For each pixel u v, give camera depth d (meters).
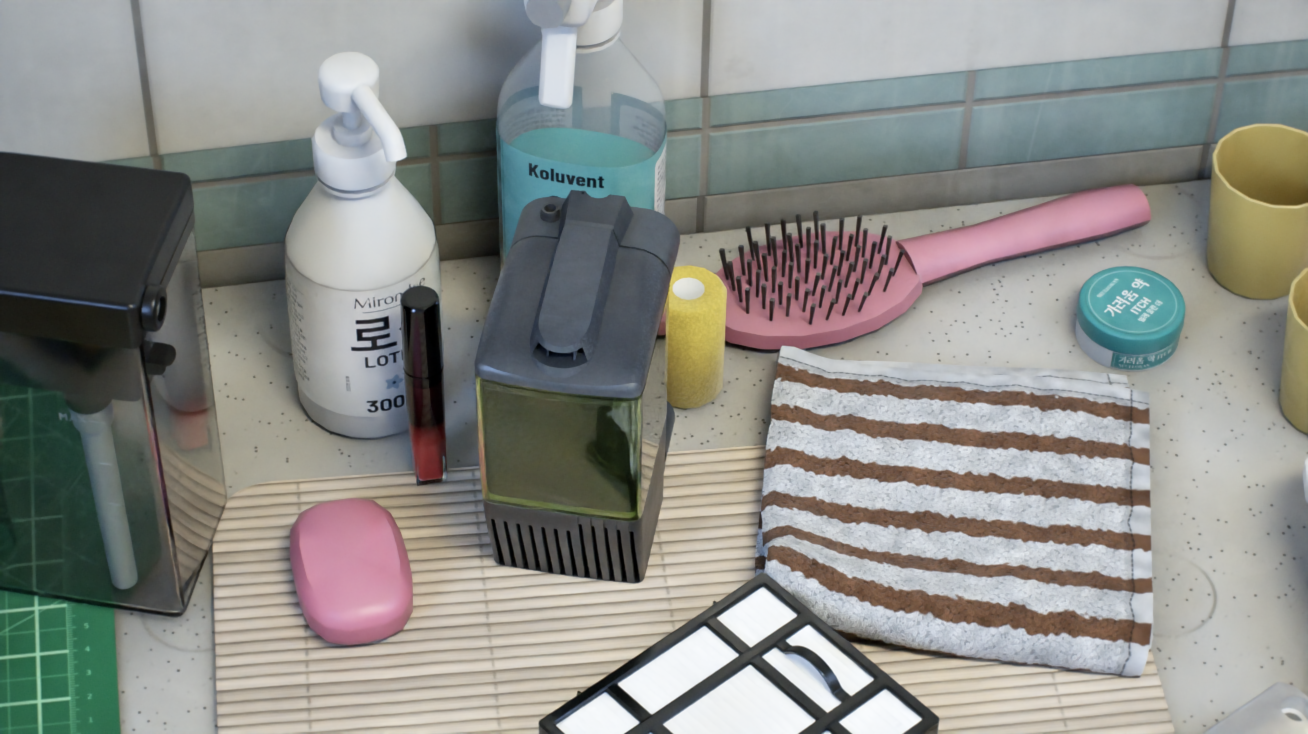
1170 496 1.310
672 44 1.347
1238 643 1.251
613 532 1.222
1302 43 1.413
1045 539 1.263
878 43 1.368
